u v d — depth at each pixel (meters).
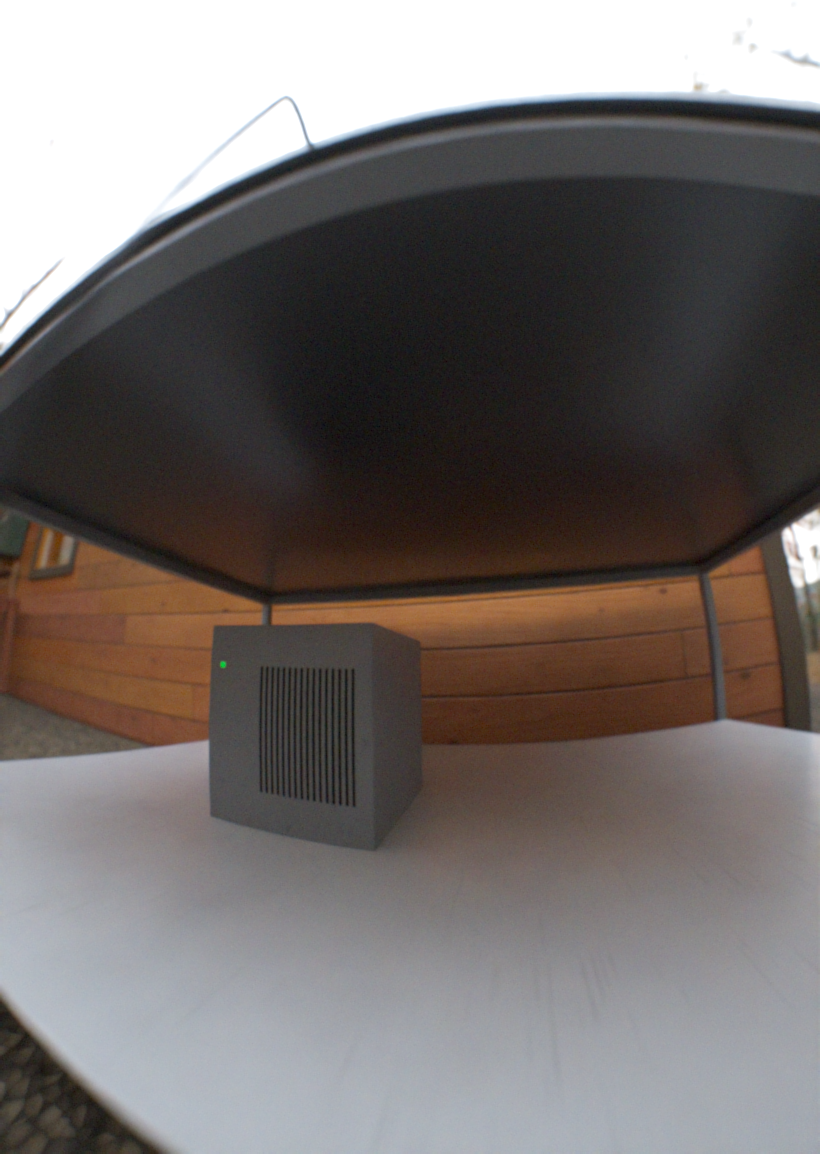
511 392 0.405
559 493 0.651
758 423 0.397
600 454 0.521
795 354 0.267
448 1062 0.111
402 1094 0.091
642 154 0.126
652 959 0.165
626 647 1.284
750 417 0.388
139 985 0.136
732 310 0.244
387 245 0.235
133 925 0.196
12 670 2.342
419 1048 0.122
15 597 2.600
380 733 0.497
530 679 1.351
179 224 0.191
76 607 2.202
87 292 0.056
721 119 0.103
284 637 0.537
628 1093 0.075
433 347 0.343
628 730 1.197
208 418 0.429
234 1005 0.142
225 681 0.542
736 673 1.125
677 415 0.413
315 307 0.290
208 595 1.854
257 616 1.735
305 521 0.767
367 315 0.303
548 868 0.346
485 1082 0.096
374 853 0.416
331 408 0.432
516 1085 0.092
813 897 0.156
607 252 0.223
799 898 0.162
